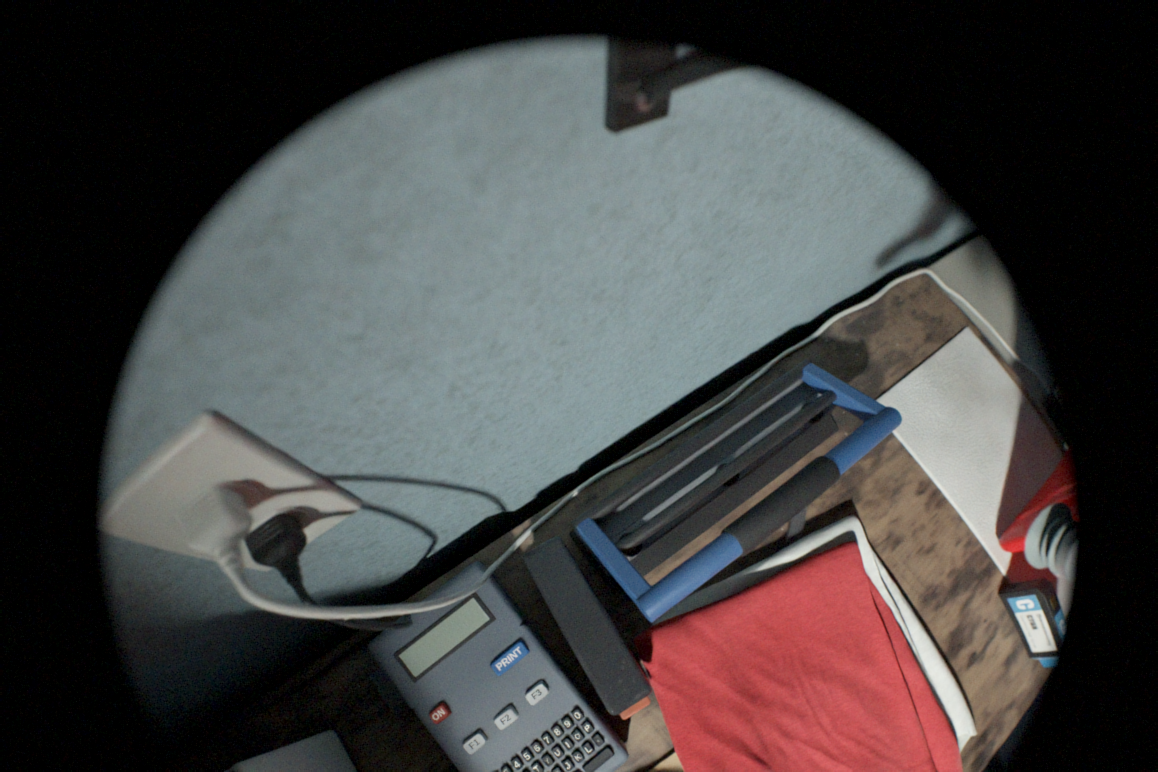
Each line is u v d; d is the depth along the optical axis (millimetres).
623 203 167
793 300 382
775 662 351
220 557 148
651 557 378
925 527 393
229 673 317
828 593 358
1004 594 366
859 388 430
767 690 342
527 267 169
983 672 357
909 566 383
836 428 412
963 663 360
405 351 168
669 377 365
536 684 323
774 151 185
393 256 129
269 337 125
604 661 307
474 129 108
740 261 264
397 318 152
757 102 150
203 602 217
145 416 114
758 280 303
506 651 326
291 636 337
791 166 203
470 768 310
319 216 104
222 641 267
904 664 341
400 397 189
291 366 139
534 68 99
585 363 262
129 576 159
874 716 331
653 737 349
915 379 429
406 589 419
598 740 316
